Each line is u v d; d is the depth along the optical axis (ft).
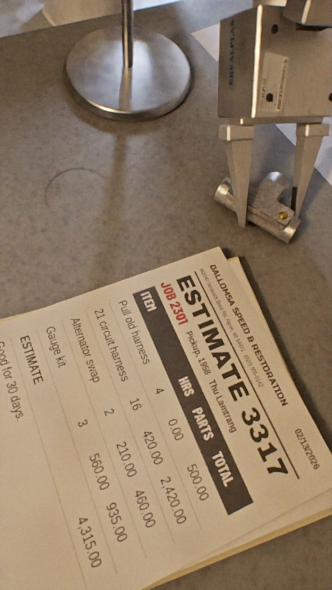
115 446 1.035
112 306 1.183
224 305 1.213
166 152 1.487
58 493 0.983
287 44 1.054
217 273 1.253
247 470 1.038
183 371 1.125
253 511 1.002
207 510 0.995
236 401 1.104
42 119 1.501
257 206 1.318
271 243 1.370
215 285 1.236
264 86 1.072
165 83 1.566
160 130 1.526
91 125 1.509
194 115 1.570
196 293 1.221
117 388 1.092
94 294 1.193
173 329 1.170
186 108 1.581
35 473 0.996
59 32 1.691
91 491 0.991
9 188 1.372
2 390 1.067
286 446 1.069
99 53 1.599
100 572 0.928
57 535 0.949
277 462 1.051
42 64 1.611
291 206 1.372
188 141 1.516
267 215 1.308
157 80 1.567
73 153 1.451
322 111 1.162
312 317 1.275
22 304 1.215
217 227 1.378
